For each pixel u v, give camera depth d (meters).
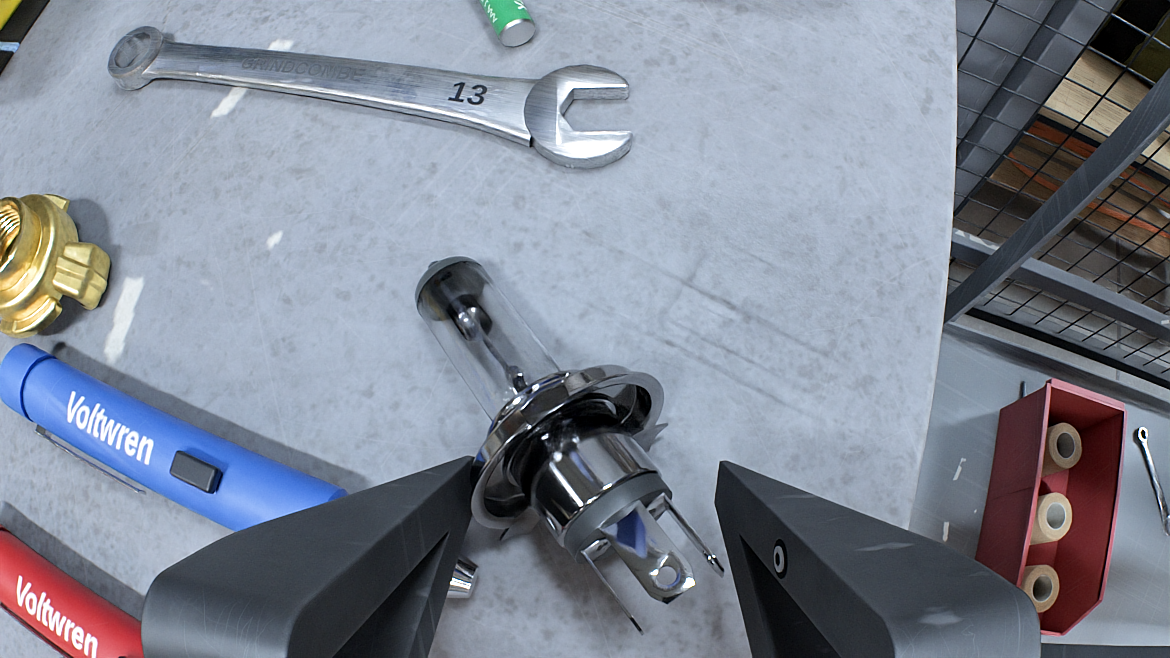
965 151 0.835
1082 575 0.699
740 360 0.168
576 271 0.175
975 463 0.828
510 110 0.184
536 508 0.133
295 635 0.069
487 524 0.140
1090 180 0.494
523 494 0.151
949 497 0.816
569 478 0.127
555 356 0.169
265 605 0.070
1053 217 0.559
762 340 0.169
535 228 0.179
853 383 0.165
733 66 0.194
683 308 0.172
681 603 0.151
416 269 0.176
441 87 0.187
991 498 0.796
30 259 0.155
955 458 0.831
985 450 0.833
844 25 0.200
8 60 0.211
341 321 0.172
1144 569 0.764
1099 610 0.752
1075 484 0.786
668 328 0.170
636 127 0.188
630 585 0.152
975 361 0.870
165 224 0.183
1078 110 0.784
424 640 0.113
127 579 0.152
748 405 0.164
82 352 0.171
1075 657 0.349
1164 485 0.800
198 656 0.066
